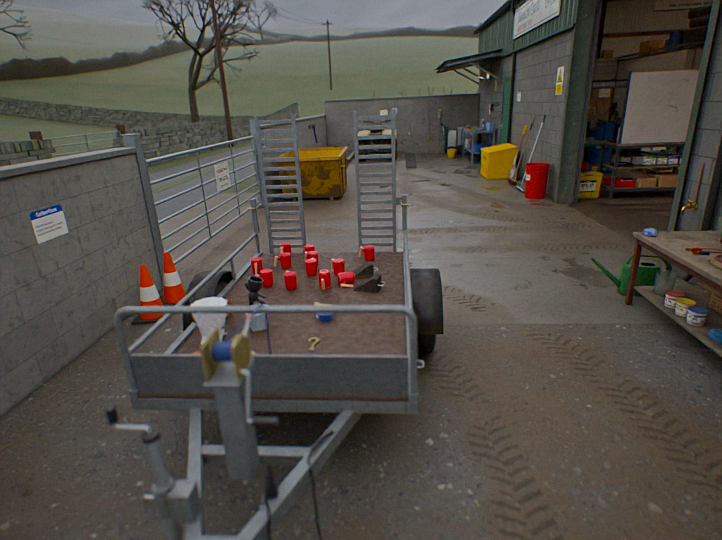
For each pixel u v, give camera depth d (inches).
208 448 72.75
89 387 118.37
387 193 149.78
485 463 87.97
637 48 556.87
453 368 119.57
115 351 135.82
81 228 135.91
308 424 100.95
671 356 120.59
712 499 78.09
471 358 123.82
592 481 82.80
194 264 210.01
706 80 154.68
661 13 542.18
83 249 136.67
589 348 126.12
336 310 73.40
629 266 155.05
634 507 77.24
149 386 82.02
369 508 79.31
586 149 404.36
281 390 80.00
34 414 108.54
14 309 111.91
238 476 65.27
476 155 568.80
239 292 126.43
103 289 145.71
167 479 58.43
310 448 71.78
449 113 587.55
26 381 115.26
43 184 121.52
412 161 487.82
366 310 72.96
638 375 113.14
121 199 155.73
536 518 76.03
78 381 121.27
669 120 283.25
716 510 76.02
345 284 126.09
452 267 191.77
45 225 121.93
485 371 117.63
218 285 128.74
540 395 107.23
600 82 280.69
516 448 91.38
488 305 155.07
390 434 96.79
